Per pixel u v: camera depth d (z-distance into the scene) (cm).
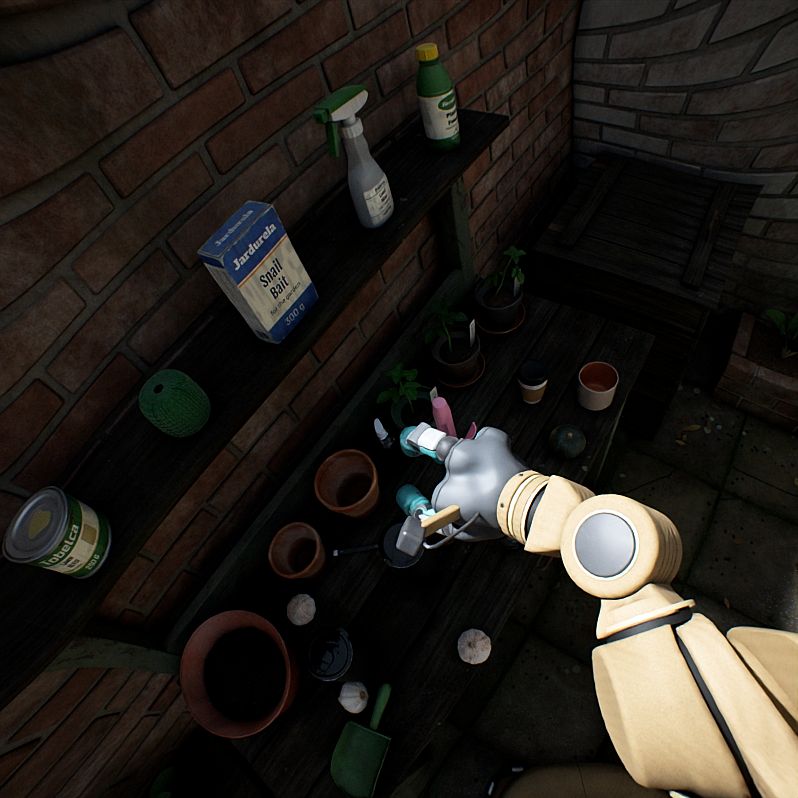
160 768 110.6
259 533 95.5
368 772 73.8
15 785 79.4
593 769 109.5
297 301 66.5
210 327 72.3
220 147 62.4
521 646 152.7
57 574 54.9
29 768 79.6
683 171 146.2
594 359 108.9
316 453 101.5
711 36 120.6
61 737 81.0
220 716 78.5
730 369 163.9
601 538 30.4
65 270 52.4
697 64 124.3
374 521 100.0
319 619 91.8
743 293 166.9
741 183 134.7
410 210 76.5
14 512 57.5
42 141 45.7
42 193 47.4
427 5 80.6
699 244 122.9
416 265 115.6
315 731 80.5
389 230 74.9
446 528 44.0
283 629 92.2
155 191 57.7
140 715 95.3
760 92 123.1
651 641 26.3
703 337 196.9
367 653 75.8
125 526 56.5
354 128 63.4
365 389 107.7
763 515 153.1
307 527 92.2
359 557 96.7
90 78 46.9
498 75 109.3
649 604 27.5
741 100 125.0
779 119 125.1
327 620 91.4
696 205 133.6
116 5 48.0
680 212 133.5
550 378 108.8
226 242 54.4
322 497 93.8
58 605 52.5
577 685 141.6
